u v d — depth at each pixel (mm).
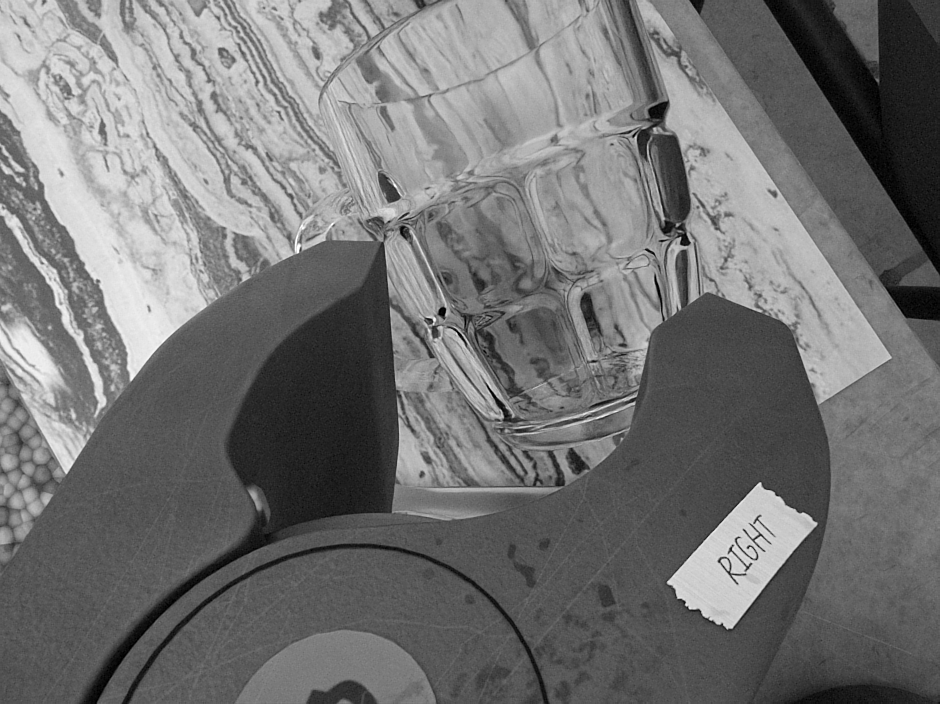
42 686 61
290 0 228
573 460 215
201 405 89
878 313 219
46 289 220
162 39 227
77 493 78
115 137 224
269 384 99
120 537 73
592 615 67
